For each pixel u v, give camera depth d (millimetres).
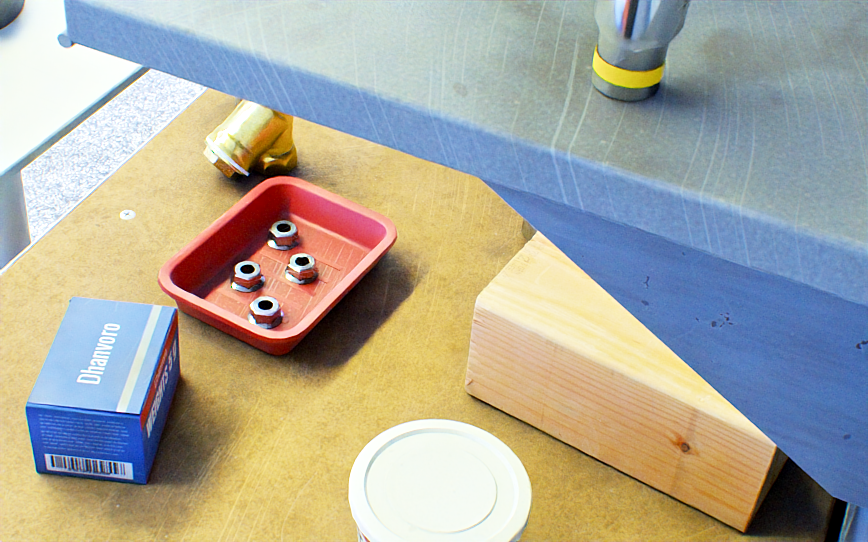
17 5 1271
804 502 855
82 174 2480
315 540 799
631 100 456
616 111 452
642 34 435
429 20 487
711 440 799
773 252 419
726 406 789
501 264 1010
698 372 572
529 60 472
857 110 465
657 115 452
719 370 566
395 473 749
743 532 832
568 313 840
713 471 812
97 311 846
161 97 2693
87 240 990
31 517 795
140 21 473
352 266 987
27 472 820
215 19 475
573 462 864
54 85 1194
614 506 839
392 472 749
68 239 989
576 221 552
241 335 912
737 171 431
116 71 1220
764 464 787
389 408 887
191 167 1069
